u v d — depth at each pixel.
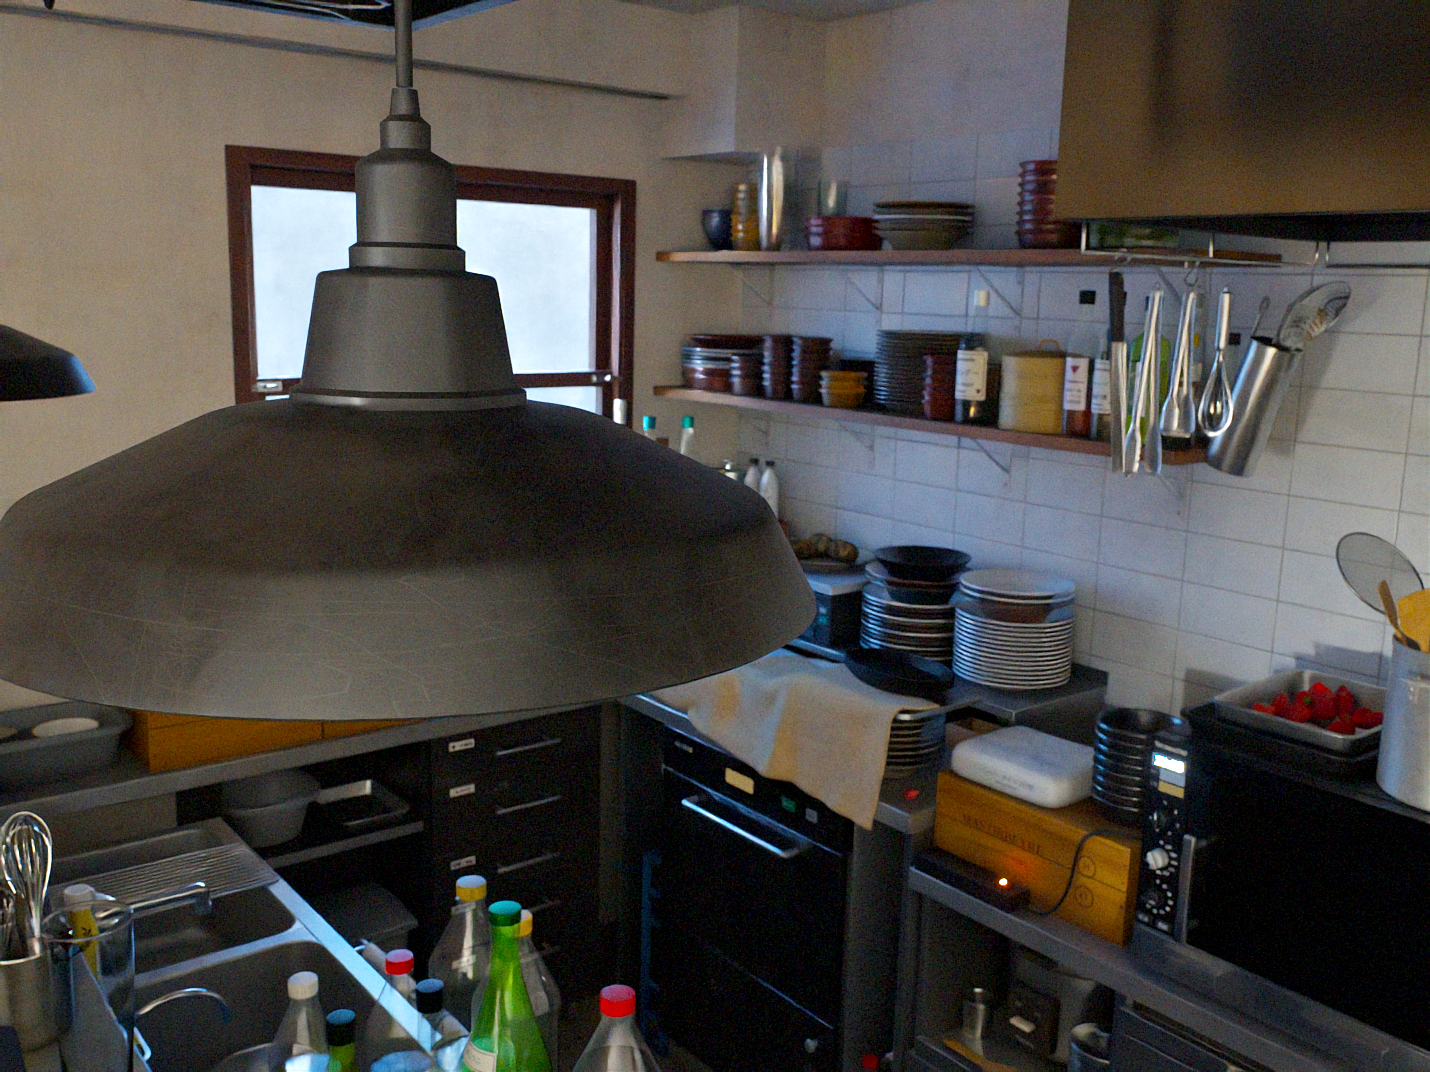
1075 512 2.800
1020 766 2.325
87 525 0.396
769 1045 2.821
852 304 3.263
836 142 3.255
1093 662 2.799
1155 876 2.045
